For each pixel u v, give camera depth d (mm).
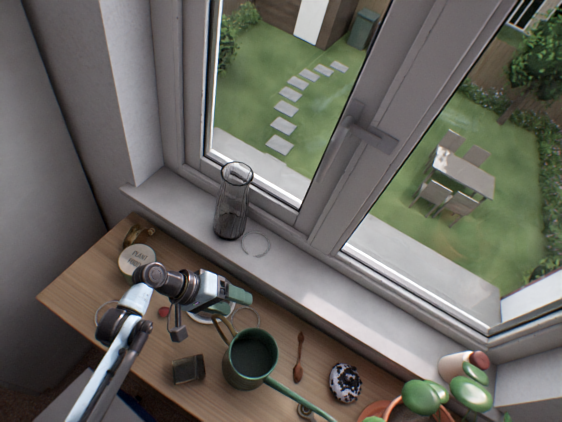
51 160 765
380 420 540
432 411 495
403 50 425
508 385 688
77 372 1412
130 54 575
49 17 544
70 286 737
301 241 801
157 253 837
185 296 597
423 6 381
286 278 763
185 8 540
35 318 1008
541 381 614
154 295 772
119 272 784
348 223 677
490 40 376
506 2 334
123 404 764
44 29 573
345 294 774
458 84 425
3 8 512
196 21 547
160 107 721
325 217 702
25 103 634
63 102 716
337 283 786
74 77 629
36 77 626
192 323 755
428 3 376
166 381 672
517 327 666
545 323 604
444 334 772
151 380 666
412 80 430
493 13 347
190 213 806
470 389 476
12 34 546
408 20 399
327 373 758
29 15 567
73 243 998
